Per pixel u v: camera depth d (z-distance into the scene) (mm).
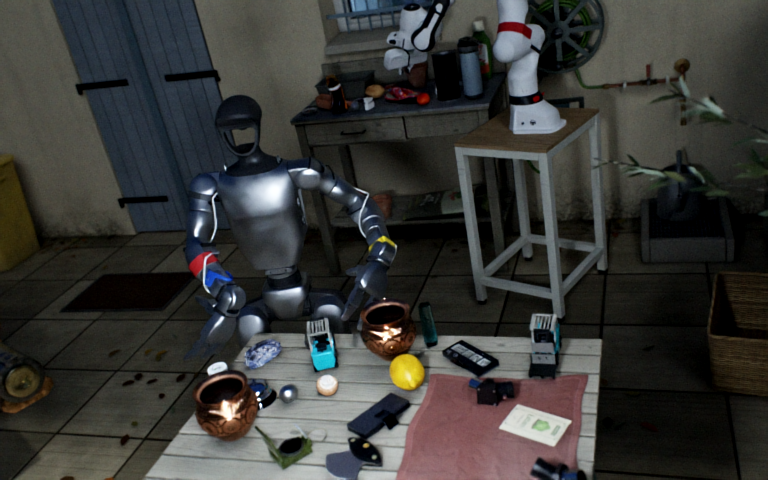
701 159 3619
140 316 3817
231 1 3910
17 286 4415
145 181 4609
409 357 1700
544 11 3434
